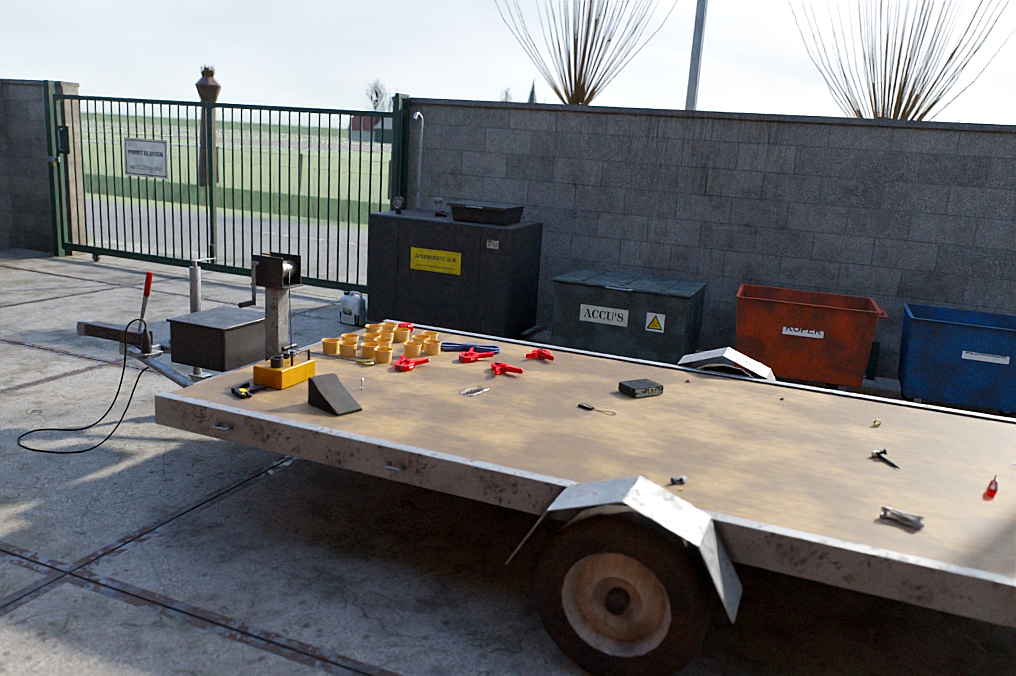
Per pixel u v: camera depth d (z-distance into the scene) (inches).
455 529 134.26
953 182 234.12
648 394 144.30
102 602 107.49
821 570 92.21
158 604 108.16
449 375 149.12
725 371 163.70
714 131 256.32
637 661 95.47
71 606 106.16
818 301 234.67
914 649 109.10
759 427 131.51
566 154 275.79
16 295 284.54
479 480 107.05
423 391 138.61
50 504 133.57
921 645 110.14
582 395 142.35
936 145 234.00
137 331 171.78
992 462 122.53
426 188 298.08
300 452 117.56
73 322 252.51
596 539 94.33
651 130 263.62
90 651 97.46
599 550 94.72
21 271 328.21
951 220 236.10
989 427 139.58
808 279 253.94
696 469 112.01
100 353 221.18
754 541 94.53
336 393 127.06
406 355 159.77
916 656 107.56
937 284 240.57
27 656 95.81
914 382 207.64
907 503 105.28
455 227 247.00
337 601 111.32
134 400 185.85
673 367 163.83
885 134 238.40
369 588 115.05
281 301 156.21
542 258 286.06
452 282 250.87
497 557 126.07
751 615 114.66
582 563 97.62
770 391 152.65
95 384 195.19
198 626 103.72
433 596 114.11
